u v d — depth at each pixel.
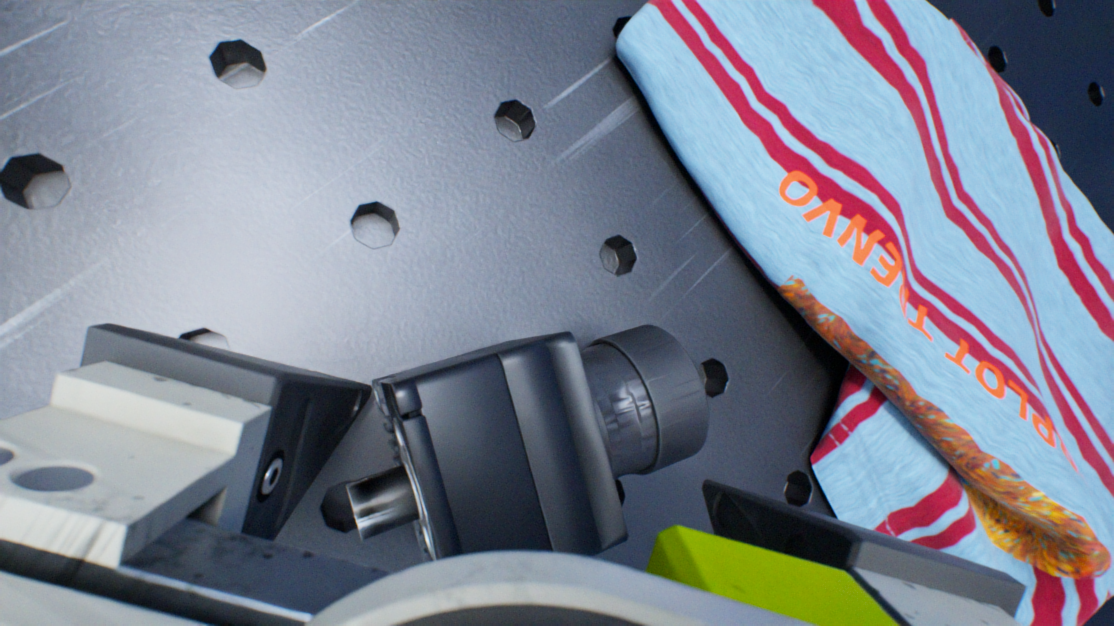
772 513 0.106
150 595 0.053
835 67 0.193
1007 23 0.263
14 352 0.125
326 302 0.149
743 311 0.197
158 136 0.138
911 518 0.193
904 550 0.083
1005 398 0.180
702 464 0.186
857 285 0.180
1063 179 0.234
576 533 0.118
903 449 0.191
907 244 0.188
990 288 0.200
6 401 0.124
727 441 0.190
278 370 0.081
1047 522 0.178
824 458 0.197
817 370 0.206
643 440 0.135
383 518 0.113
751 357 0.196
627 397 0.134
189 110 0.141
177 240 0.138
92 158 0.133
